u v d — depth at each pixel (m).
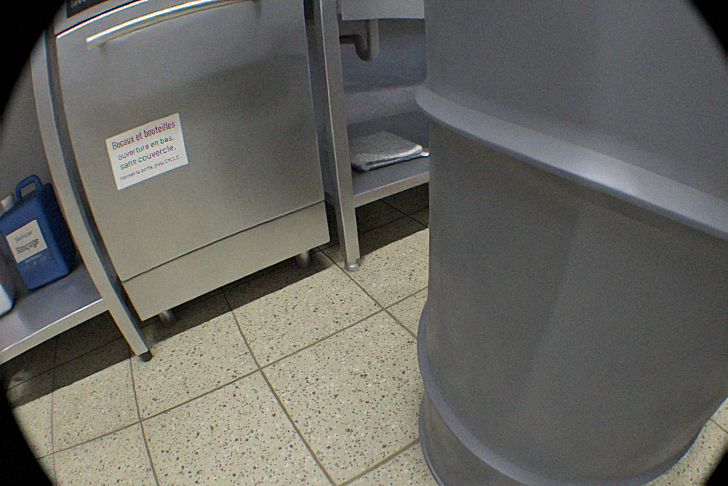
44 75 0.331
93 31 0.369
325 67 0.663
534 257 0.200
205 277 0.739
